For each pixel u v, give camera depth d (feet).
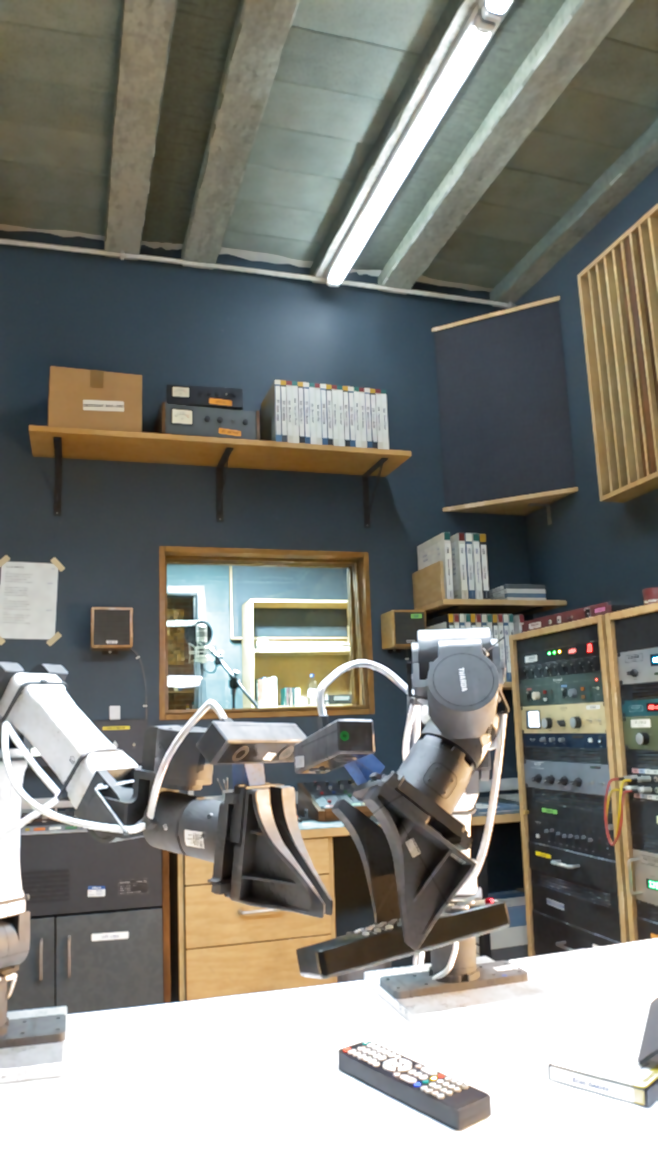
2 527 10.302
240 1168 2.216
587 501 11.054
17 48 7.908
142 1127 2.466
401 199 10.632
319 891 2.319
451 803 2.211
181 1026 3.333
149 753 2.659
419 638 2.468
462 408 12.268
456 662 2.161
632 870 7.144
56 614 10.321
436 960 3.599
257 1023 3.349
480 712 2.095
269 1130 2.433
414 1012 3.280
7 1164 2.245
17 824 2.743
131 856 8.176
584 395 11.147
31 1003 7.664
